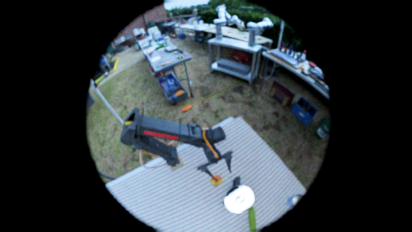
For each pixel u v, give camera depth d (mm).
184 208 493
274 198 476
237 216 449
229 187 552
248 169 602
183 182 585
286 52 1554
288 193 474
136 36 4061
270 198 480
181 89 2188
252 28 1427
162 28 6164
